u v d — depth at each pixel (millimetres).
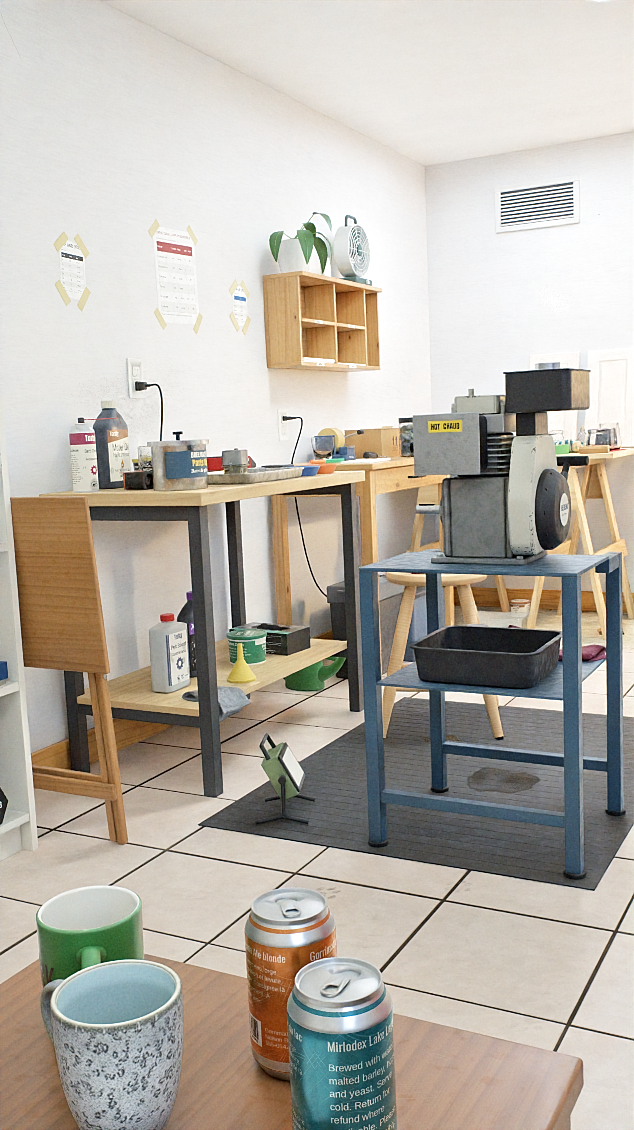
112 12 2954
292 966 743
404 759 2836
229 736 3132
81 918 874
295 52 3377
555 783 2601
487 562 2149
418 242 4913
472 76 3690
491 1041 801
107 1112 669
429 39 3314
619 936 1835
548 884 2050
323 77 3632
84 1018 727
